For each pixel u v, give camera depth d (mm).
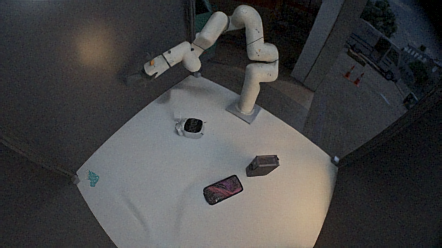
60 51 306
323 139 1623
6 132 247
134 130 801
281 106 1900
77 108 511
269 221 555
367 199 319
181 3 536
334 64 2998
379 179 295
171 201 615
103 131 719
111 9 343
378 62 3749
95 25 346
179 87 968
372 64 4740
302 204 576
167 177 668
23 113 296
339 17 891
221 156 712
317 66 1742
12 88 216
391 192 211
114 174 676
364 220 283
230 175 665
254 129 785
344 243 313
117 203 606
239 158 705
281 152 713
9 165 233
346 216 392
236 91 2037
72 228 362
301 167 667
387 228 166
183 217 581
